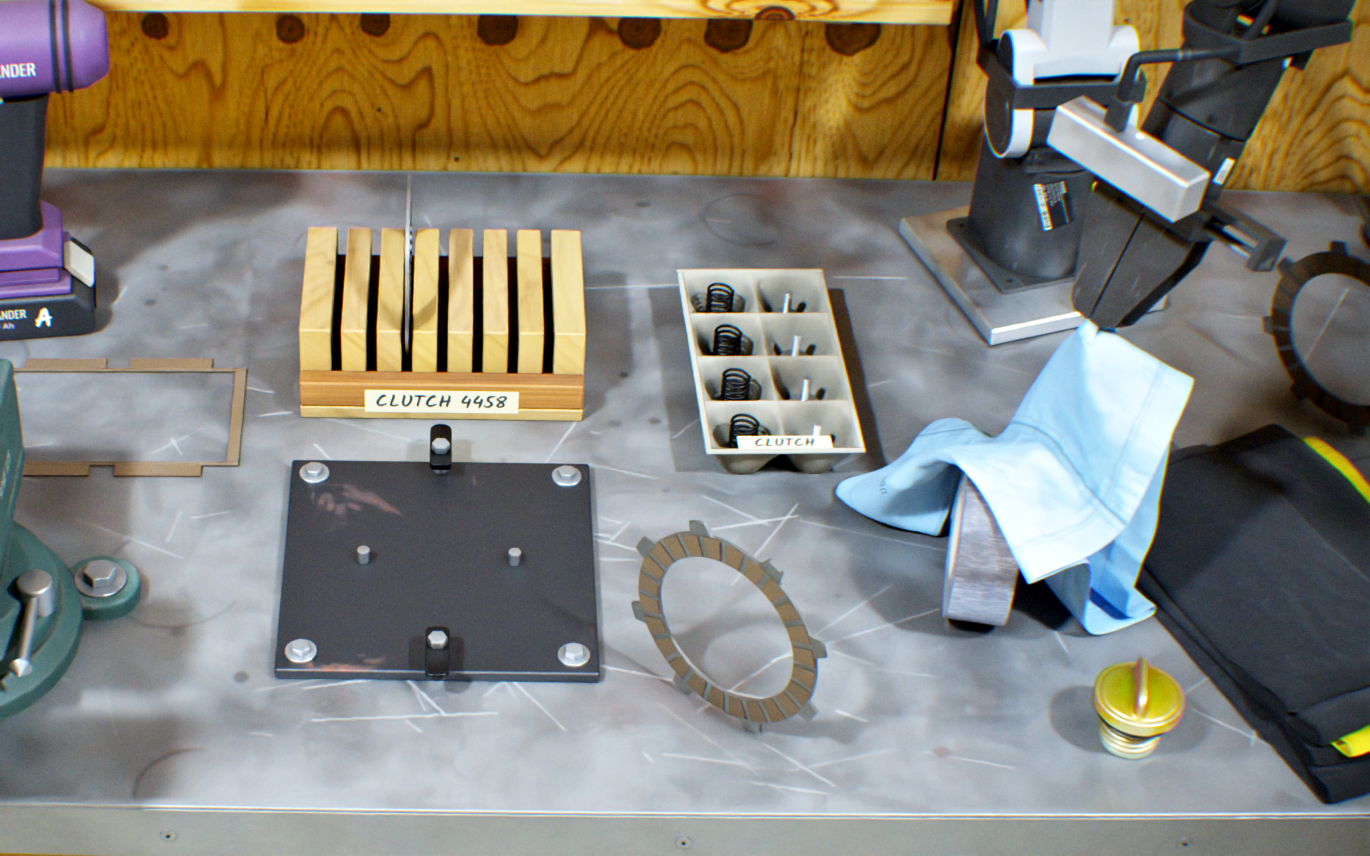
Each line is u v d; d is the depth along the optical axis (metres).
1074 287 1.401
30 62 1.546
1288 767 1.395
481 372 1.643
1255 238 1.323
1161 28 1.756
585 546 1.519
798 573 1.515
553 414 1.617
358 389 1.605
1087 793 1.380
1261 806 1.373
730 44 1.773
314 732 1.411
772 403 1.592
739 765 1.395
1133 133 1.310
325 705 1.427
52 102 1.810
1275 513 1.513
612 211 1.803
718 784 1.384
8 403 1.448
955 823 1.373
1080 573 1.442
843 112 1.810
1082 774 1.391
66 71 1.552
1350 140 1.817
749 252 1.767
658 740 1.409
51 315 1.669
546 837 1.382
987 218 1.738
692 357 1.626
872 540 1.538
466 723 1.418
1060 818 1.370
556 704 1.430
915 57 1.777
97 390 1.641
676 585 1.506
